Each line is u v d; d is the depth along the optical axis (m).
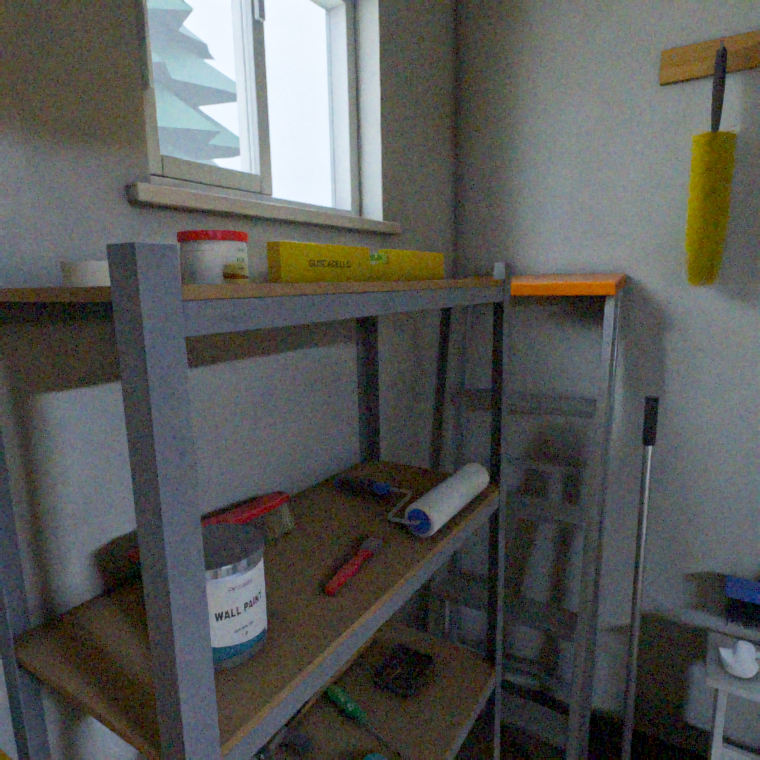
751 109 1.166
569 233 1.407
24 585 0.646
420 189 1.384
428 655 1.161
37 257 0.630
